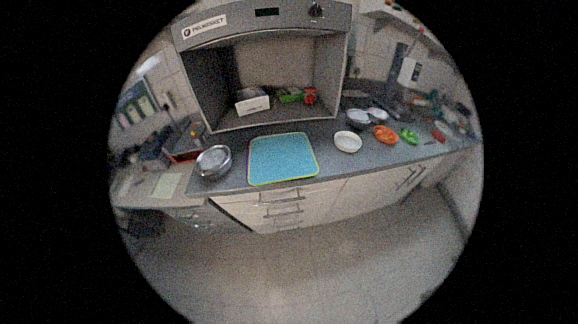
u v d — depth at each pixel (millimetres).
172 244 828
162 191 425
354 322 479
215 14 156
